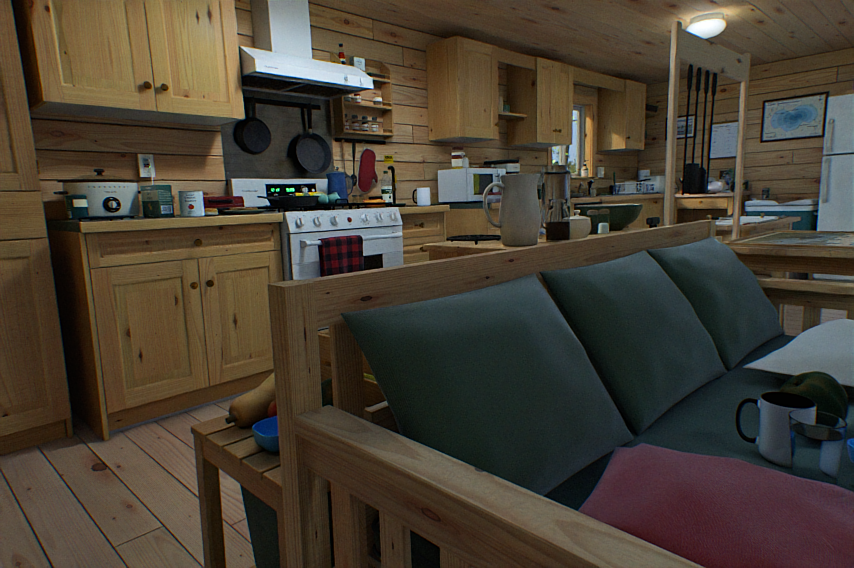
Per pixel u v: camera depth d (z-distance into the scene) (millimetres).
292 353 880
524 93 4802
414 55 4132
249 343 2756
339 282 945
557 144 5069
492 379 931
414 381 879
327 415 890
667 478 798
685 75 6197
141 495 1893
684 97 6366
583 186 5991
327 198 3097
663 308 1376
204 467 1290
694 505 734
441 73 4125
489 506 618
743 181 5882
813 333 1574
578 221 1755
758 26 4429
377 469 745
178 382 2528
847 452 1110
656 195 5851
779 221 3187
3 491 1969
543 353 1023
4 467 2149
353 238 2957
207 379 2620
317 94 3514
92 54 2422
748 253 2251
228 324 2672
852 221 4864
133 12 2519
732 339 1645
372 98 3889
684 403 1371
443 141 4406
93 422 2430
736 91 5995
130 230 2304
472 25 4055
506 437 884
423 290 1089
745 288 1786
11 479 2052
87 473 2066
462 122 4091
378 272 1004
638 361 1253
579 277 1344
